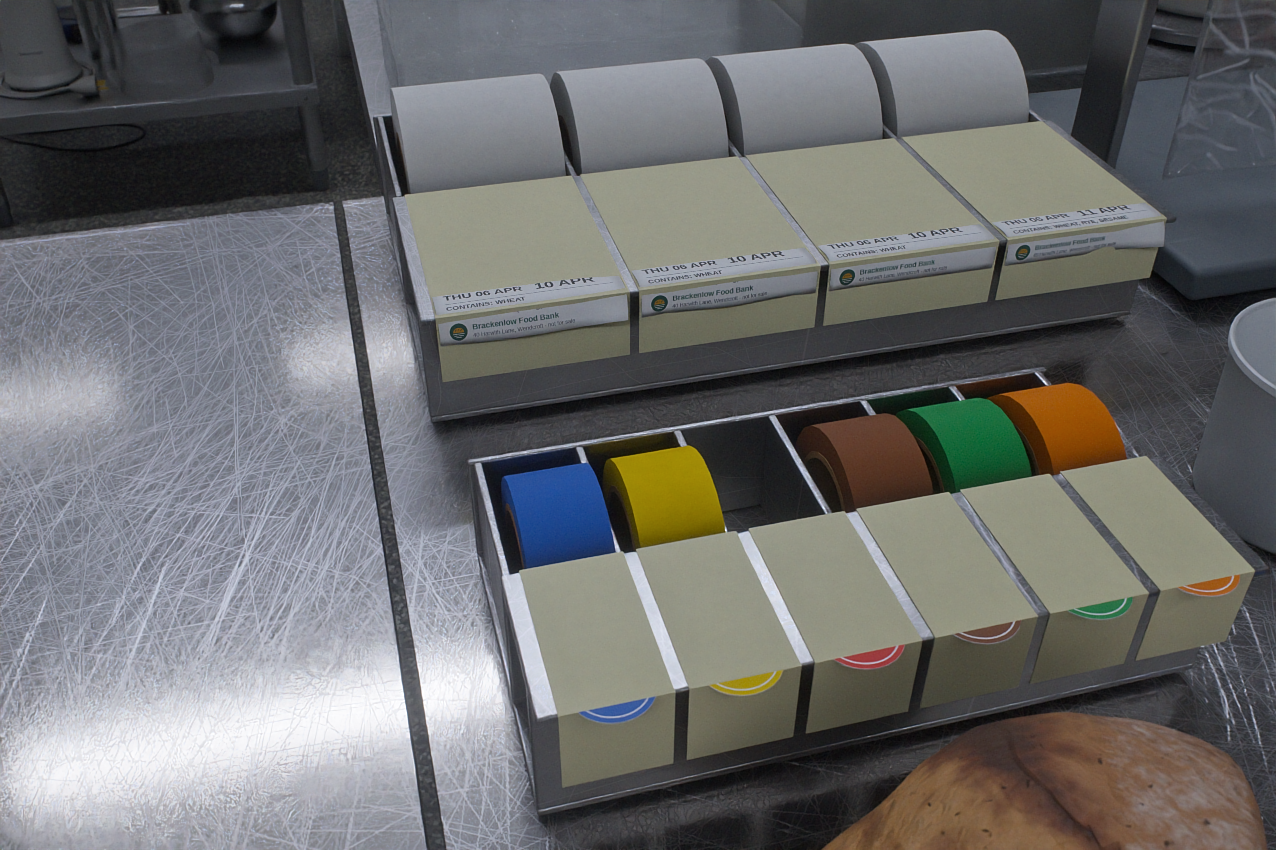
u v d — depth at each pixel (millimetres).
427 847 360
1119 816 258
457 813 369
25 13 2389
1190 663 408
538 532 377
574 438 515
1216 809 262
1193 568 364
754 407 533
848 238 525
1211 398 539
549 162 580
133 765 382
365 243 648
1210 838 254
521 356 495
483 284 494
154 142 2833
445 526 471
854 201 553
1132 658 397
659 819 367
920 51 630
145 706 401
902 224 535
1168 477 399
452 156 570
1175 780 269
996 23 807
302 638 425
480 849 359
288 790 375
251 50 2655
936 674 353
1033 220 538
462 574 450
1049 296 567
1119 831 255
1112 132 636
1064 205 550
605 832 364
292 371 554
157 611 435
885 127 618
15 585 445
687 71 606
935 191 561
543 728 341
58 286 613
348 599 440
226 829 364
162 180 2677
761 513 468
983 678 360
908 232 530
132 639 424
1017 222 536
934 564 366
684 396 539
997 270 549
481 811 369
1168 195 646
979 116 627
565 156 591
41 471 497
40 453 506
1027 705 397
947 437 411
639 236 526
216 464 501
